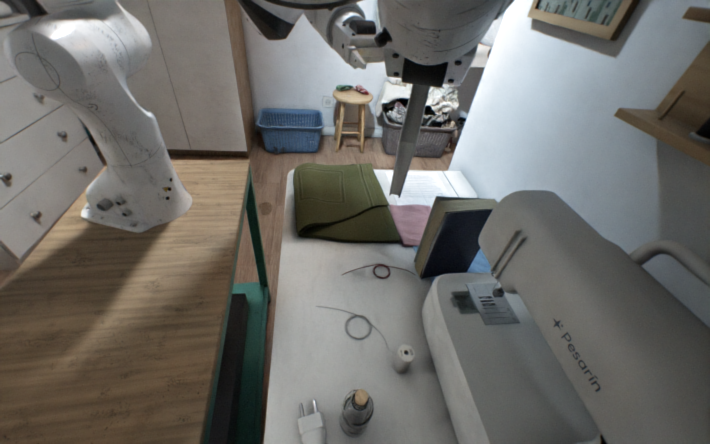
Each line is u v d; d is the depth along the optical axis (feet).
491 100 2.601
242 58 6.874
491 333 1.422
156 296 1.747
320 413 1.321
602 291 0.864
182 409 1.339
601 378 0.788
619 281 0.892
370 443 1.291
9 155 4.269
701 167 1.215
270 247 5.358
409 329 1.714
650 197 1.396
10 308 1.613
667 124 1.202
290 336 1.618
